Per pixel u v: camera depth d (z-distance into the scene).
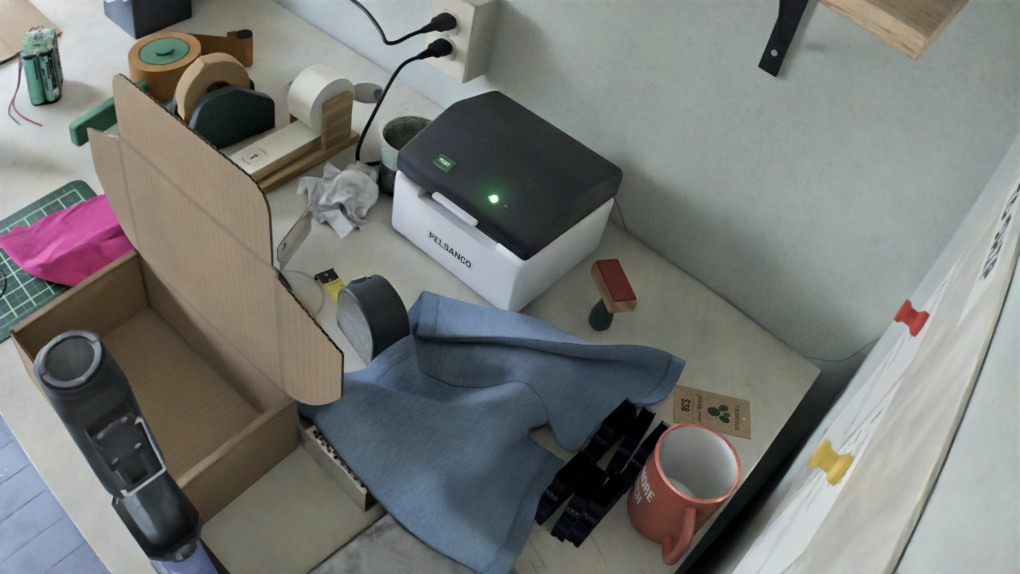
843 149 0.758
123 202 0.703
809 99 0.756
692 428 0.709
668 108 0.879
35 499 1.508
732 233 0.908
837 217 0.803
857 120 0.731
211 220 0.589
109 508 0.648
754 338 0.927
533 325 0.843
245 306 0.630
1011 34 0.577
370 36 1.149
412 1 1.054
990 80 0.613
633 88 0.896
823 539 0.312
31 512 1.486
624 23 0.857
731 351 0.906
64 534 1.475
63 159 0.928
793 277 0.880
